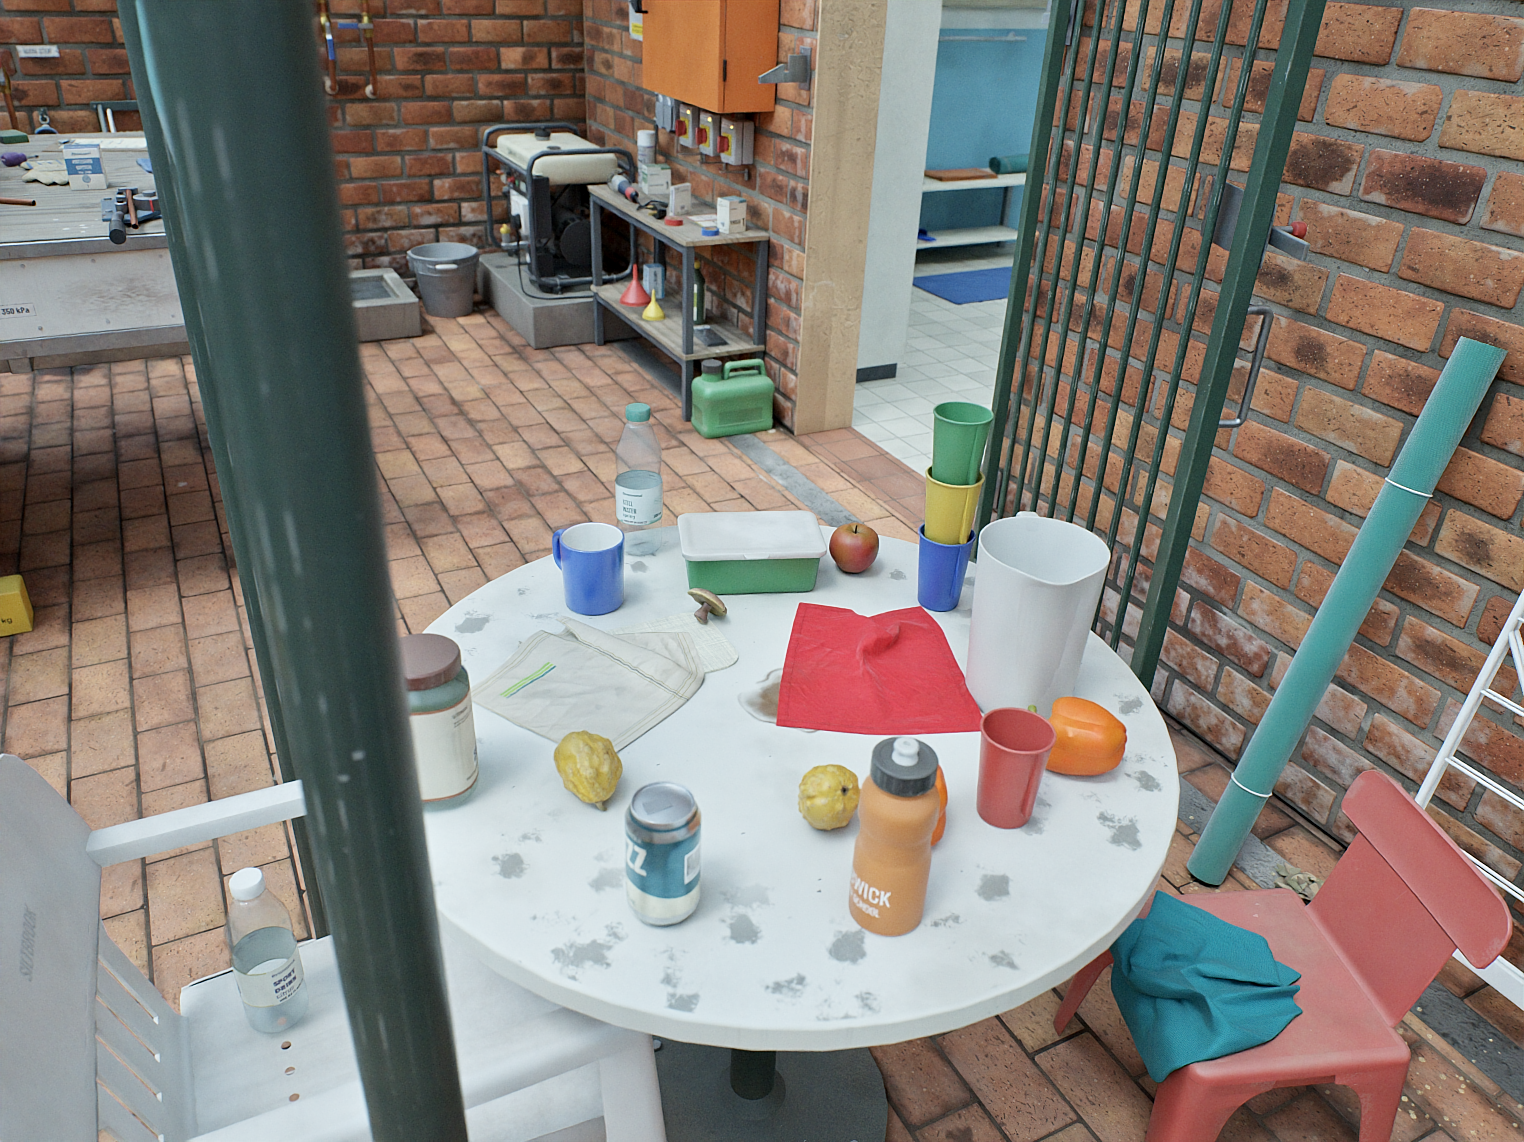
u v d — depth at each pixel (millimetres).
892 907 984
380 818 584
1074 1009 1739
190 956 1858
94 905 1173
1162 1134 1479
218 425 1234
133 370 4156
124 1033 1109
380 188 4781
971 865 1085
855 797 1087
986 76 5877
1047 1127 1652
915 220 4126
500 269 4872
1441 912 1446
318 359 467
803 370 3759
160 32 402
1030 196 2497
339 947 630
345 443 490
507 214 5072
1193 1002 1487
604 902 1025
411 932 630
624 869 1062
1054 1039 1786
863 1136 1611
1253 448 2202
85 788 2199
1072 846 1113
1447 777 1974
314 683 535
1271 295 2099
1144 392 1961
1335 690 2143
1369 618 2049
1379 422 1958
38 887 1078
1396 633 2012
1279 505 2175
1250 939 1597
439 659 1065
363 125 4640
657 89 3839
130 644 2633
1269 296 2104
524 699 1277
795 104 3465
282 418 471
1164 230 2292
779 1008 932
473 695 1286
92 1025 1052
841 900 1039
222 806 1281
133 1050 1111
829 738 1247
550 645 1355
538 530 3197
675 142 4271
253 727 2381
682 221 3812
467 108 4792
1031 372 2733
